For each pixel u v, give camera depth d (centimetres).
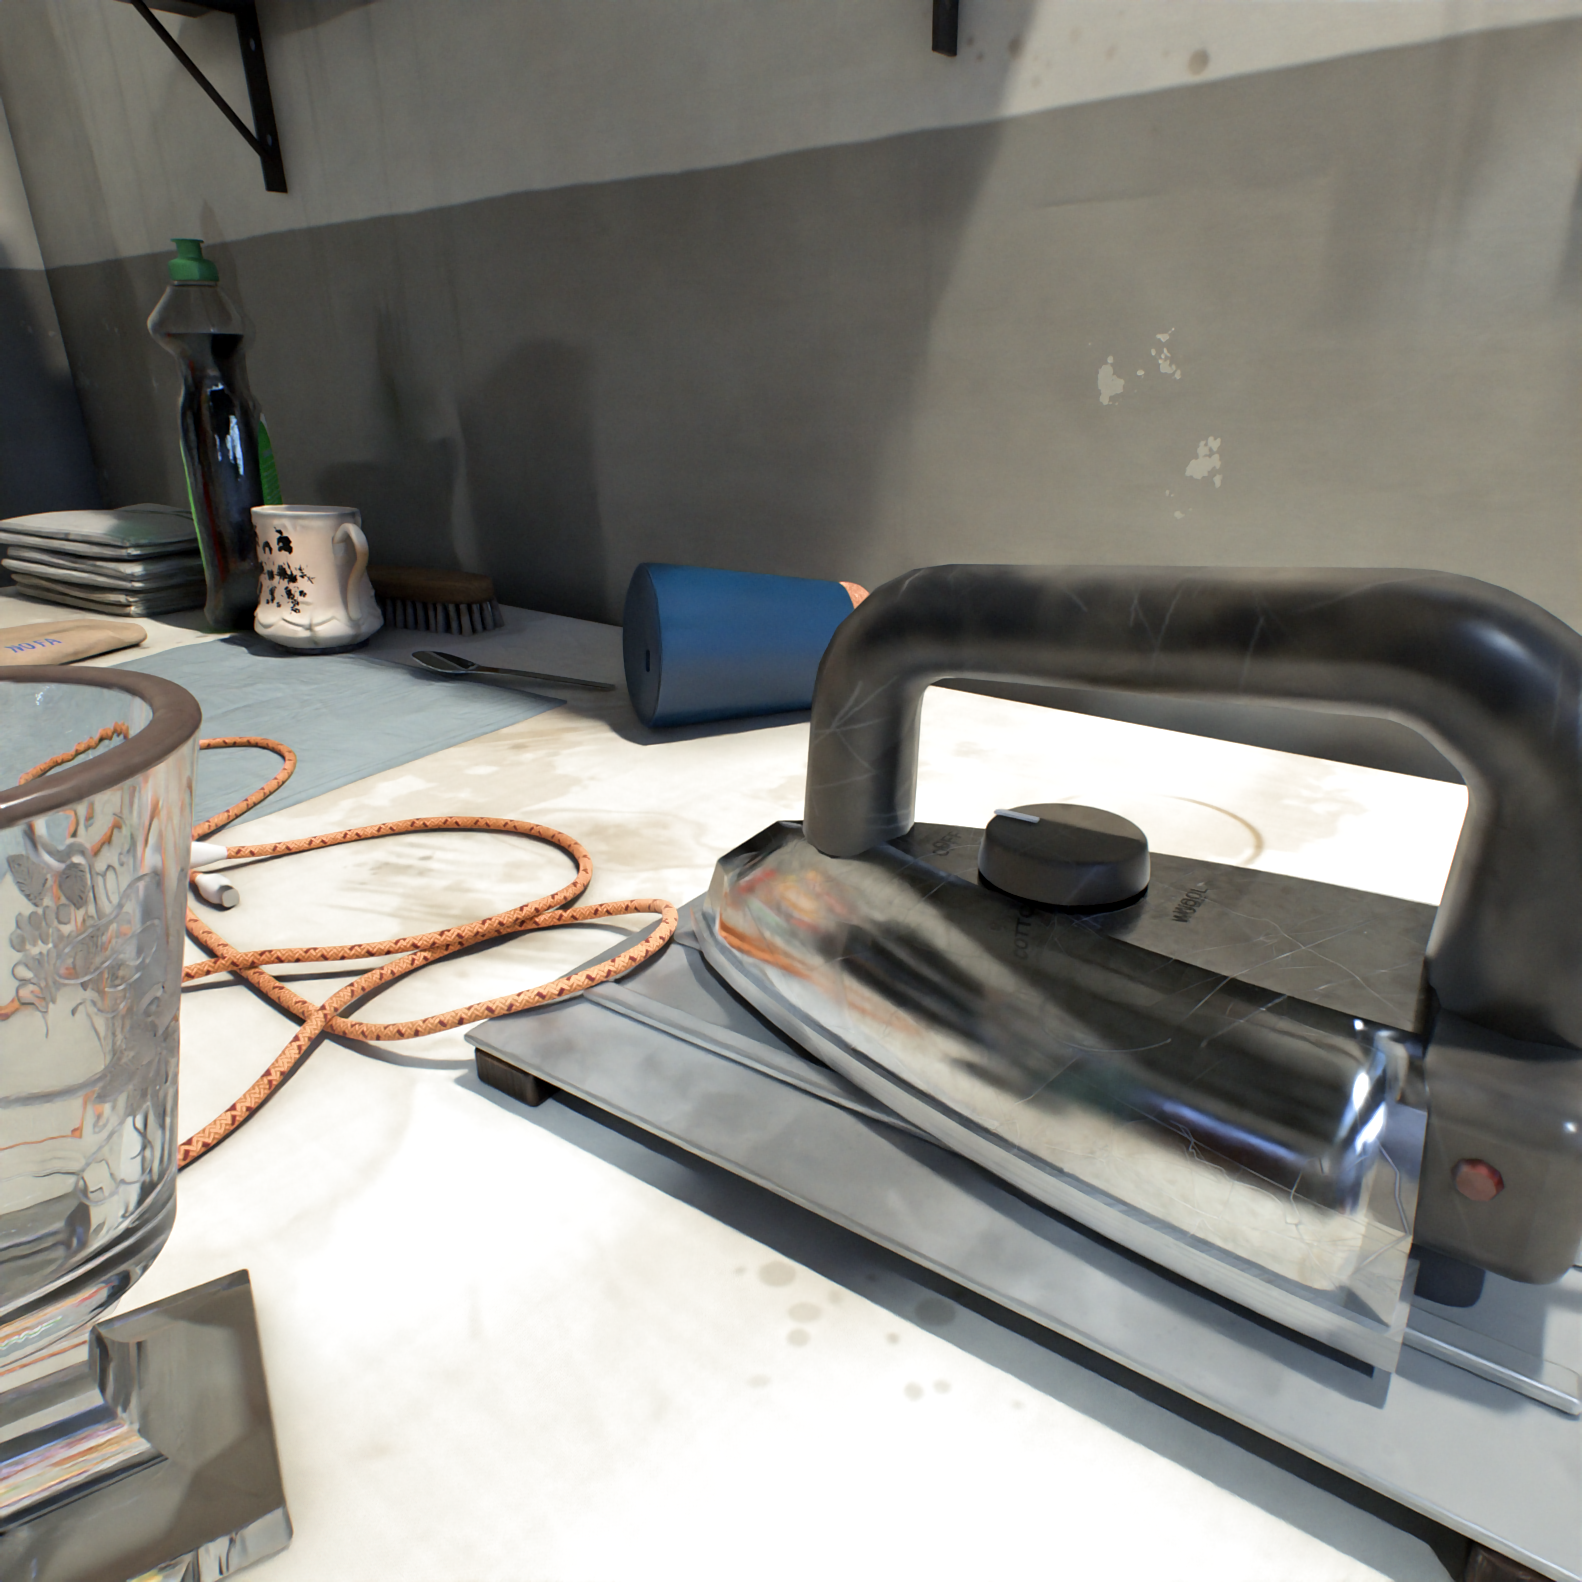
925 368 64.7
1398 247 48.6
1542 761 18.7
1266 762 53.9
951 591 24.8
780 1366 22.0
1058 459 61.2
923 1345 22.4
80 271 130.8
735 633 56.8
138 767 14.3
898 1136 26.1
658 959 34.1
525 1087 29.5
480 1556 18.6
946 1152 25.6
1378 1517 19.0
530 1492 19.7
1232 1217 20.6
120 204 119.9
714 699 57.9
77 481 144.3
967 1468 19.9
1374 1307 19.3
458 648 78.7
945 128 59.7
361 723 61.6
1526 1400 19.4
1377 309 49.7
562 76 75.7
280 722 62.5
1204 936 23.4
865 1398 21.3
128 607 90.0
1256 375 53.6
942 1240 23.0
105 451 141.7
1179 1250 21.2
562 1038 30.2
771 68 65.4
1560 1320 21.0
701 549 80.5
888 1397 21.3
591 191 77.0
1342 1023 20.5
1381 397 50.6
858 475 69.9
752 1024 30.6
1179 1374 19.9
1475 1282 21.8
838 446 70.2
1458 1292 21.6
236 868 44.5
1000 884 25.4
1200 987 21.9
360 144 91.4
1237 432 54.9
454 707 64.6
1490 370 47.8
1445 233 47.4
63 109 121.6
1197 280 54.1
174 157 110.2
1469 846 20.4
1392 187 48.1
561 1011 31.4
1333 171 49.3
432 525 101.0
